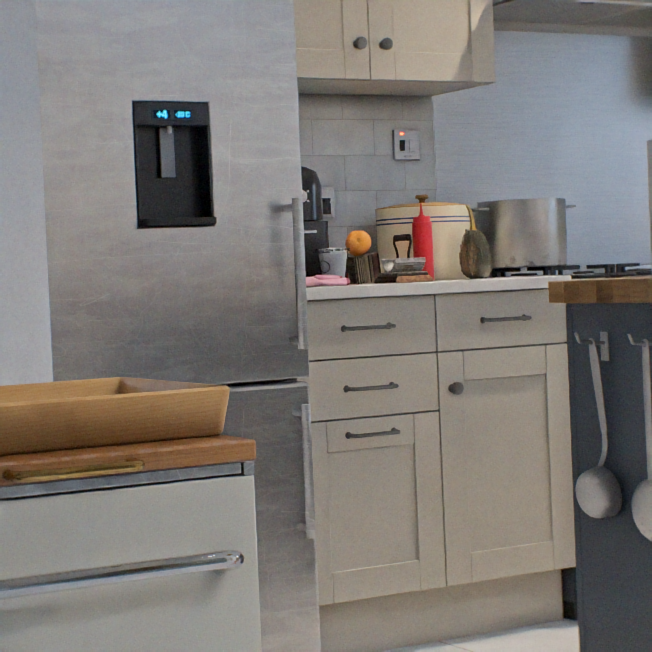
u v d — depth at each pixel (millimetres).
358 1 4361
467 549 4209
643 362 2770
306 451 3789
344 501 4041
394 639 4187
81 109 3583
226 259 3754
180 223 3660
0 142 2574
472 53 4538
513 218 4674
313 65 4295
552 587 4429
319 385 3997
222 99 3748
